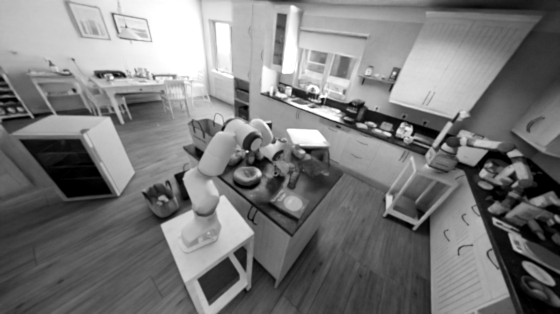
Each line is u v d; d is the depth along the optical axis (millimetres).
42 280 1326
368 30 2643
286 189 1267
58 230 1638
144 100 4523
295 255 1586
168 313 1279
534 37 1816
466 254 1395
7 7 2662
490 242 1213
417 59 2157
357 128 2687
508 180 1815
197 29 4787
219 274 1268
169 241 891
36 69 3089
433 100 2207
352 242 2002
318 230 2067
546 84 1875
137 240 1669
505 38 1712
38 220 1686
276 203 1141
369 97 2972
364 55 2793
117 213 1867
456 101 2083
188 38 4711
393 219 2396
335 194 2646
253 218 1198
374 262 1841
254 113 4057
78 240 1593
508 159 2239
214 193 739
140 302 1306
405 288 1671
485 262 1194
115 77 3418
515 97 2033
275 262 1321
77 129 1635
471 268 1279
